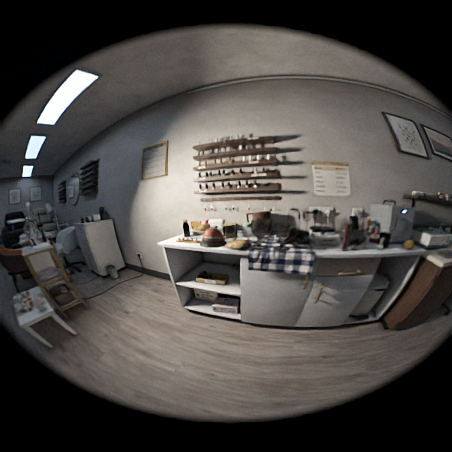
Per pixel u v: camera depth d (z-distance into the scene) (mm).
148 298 1161
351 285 560
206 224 1000
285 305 696
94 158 1584
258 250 667
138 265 1692
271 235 941
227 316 880
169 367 393
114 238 1632
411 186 636
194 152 1110
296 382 244
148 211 1400
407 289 453
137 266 1698
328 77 500
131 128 1253
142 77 533
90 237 1312
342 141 754
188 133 1079
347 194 855
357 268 538
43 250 577
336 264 569
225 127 979
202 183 1156
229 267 1182
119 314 845
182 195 1236
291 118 812
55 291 676
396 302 494
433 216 583
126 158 1357
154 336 671
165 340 648
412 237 574
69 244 1394
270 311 736
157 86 754
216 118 973
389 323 430
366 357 266
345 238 556
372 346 340
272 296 705
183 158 1151
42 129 604
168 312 984
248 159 1005
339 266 566
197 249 749
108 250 1534
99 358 294
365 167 755
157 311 980
